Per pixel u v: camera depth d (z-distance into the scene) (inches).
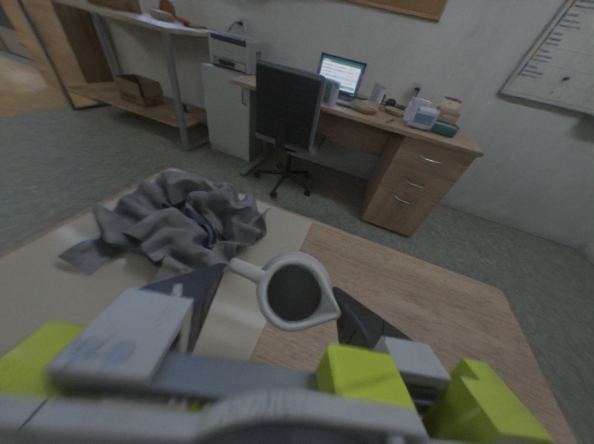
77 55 87.62
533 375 12.15
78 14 83.93
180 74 89.43
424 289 15.25
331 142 85.35
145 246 11.23
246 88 56.50
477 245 69.60
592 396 40.73
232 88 66.62
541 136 63.69
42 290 10.75
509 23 53.19
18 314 9.85
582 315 55.37
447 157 48.55
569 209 72.47
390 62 64.80
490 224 81.09
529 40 53.76
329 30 65.06
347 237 17.84
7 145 63.60
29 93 91.41
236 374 2.44
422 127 49.69
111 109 94.89
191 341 3.57
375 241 61.92
